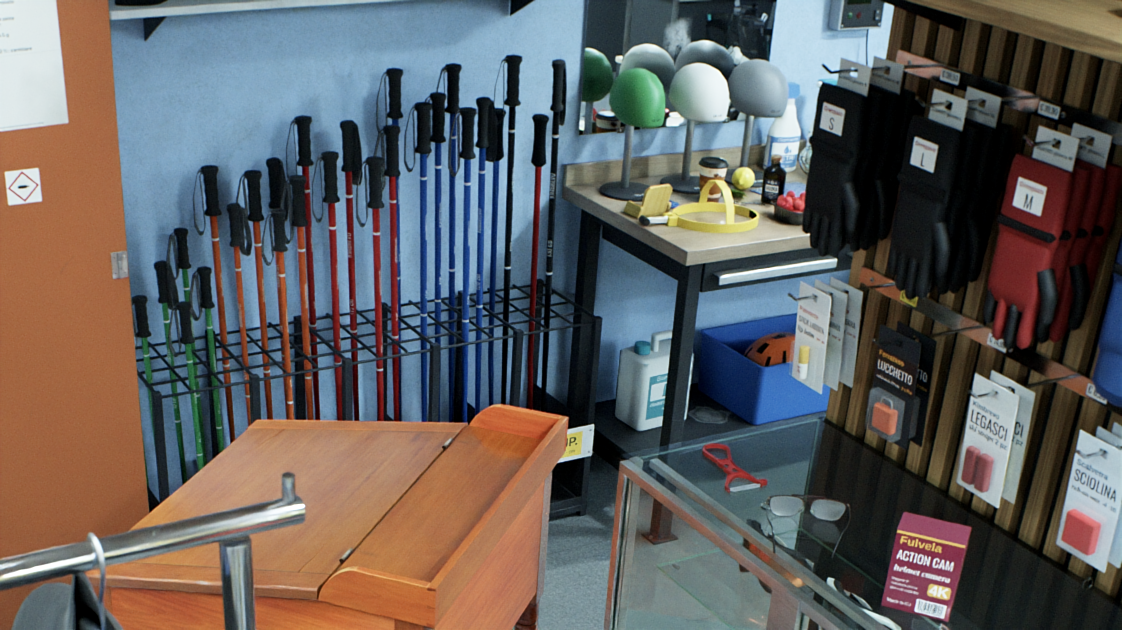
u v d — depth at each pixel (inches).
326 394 166.43
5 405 129.71
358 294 162.04
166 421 158.27
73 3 115.50
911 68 91.18
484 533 97.78
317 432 117.24
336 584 92.97
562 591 161.58
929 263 86.56
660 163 171.80
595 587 162.60
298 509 50.10
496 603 107.81
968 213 86.17
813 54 175.65
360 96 150.48
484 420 113.98
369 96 150.96
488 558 103.26
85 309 128.96
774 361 181.67
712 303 187.51
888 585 85.64
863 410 106.07
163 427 143.17
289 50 144.36
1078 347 87.40
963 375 96.28
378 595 92.28
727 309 189.24
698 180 170.00
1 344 126.76
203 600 97.88
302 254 144.74
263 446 116.11
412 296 165.52
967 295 94.20
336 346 152.52
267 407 156.26
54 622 52.51
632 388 176.27
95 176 123.48
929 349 90.80
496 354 175.13
